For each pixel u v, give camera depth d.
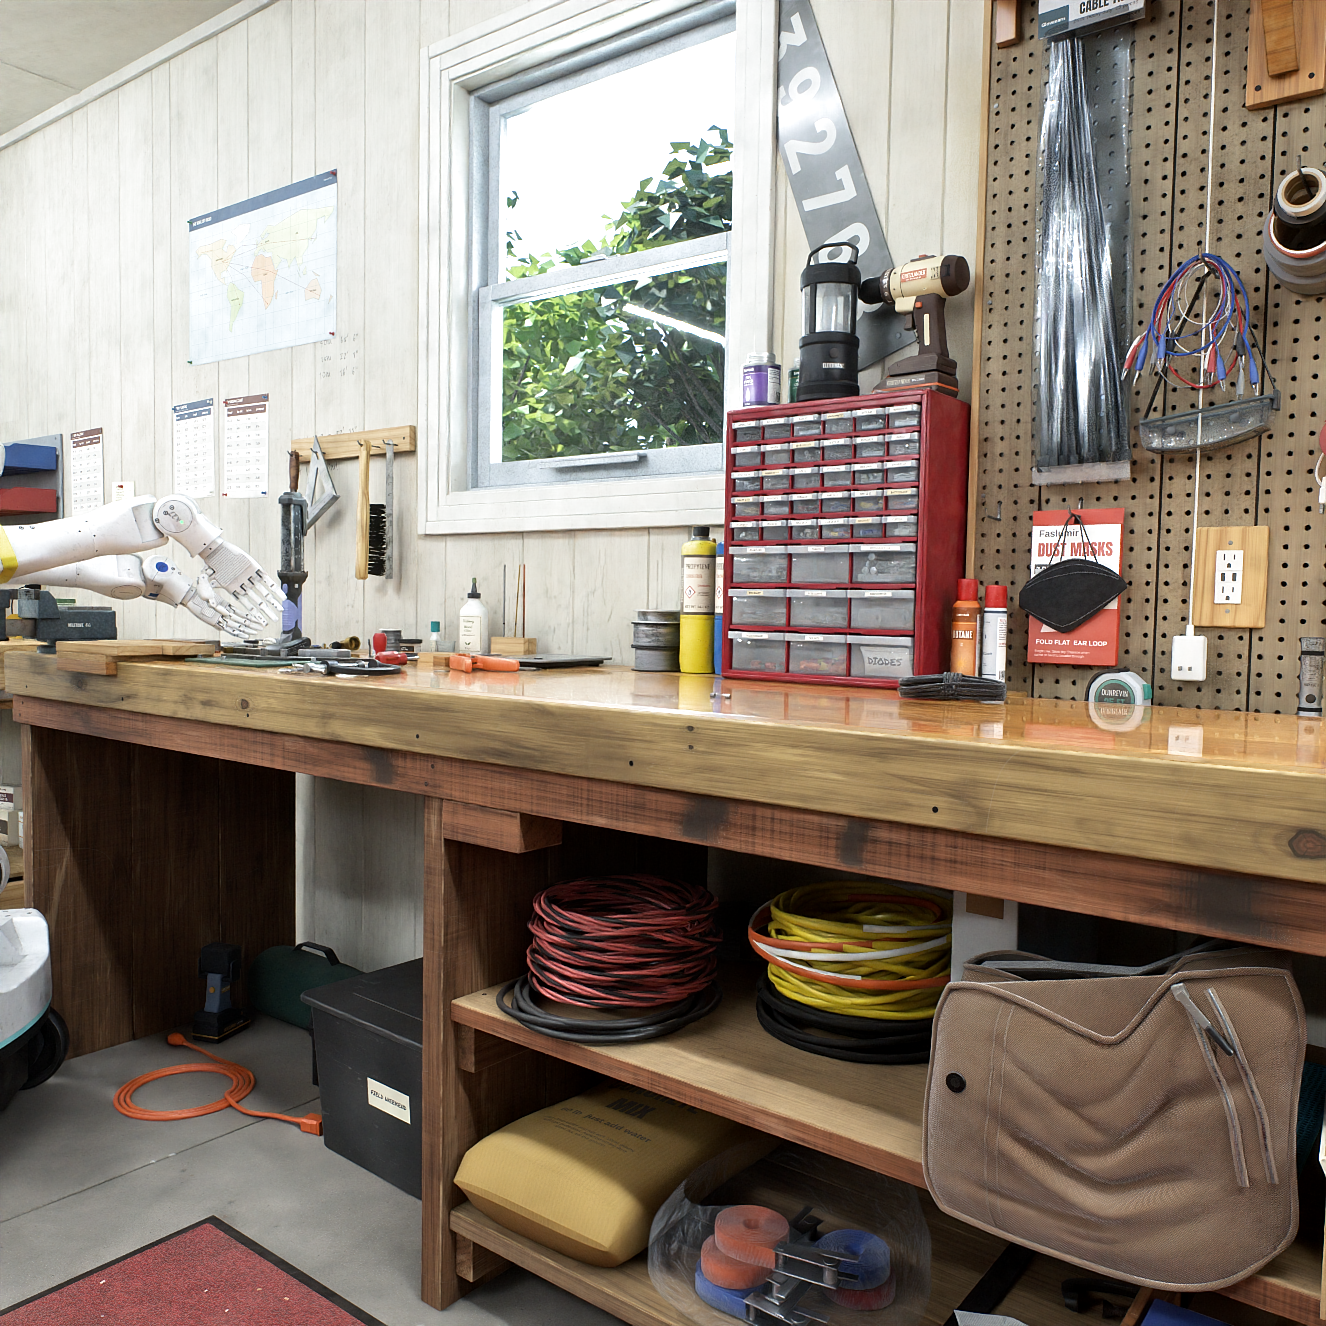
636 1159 1.584
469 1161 1.629
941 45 1.855
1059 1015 1.083
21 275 3.944
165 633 3.429
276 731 1.826
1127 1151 1.043
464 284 2.626
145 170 3.410
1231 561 1.580
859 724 1.241
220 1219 1.898
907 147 1.897
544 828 1.561
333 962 2.717
